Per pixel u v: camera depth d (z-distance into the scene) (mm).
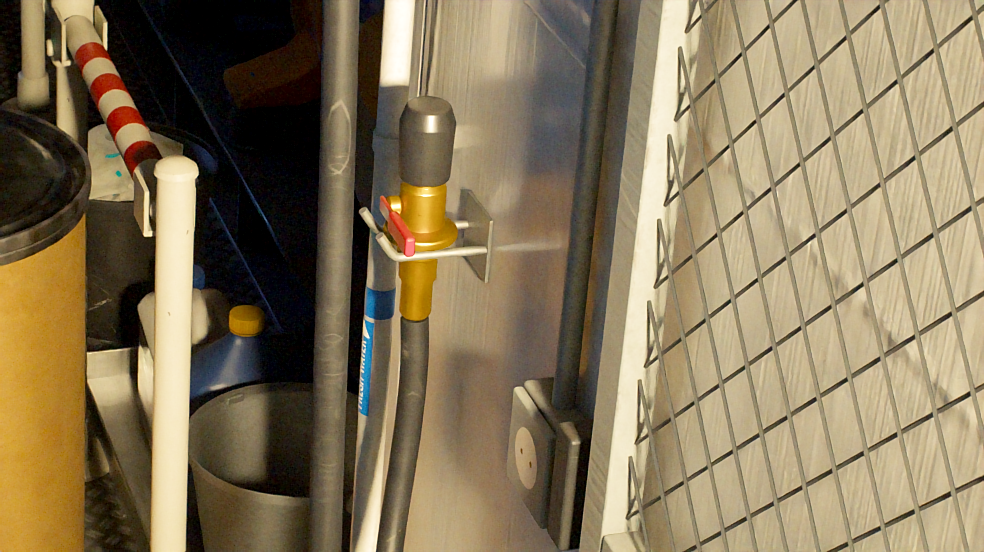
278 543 3207
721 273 1721
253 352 3462
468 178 2208
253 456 3416
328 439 1845
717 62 1697
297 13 4280
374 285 2318
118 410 3781
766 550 1692
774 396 1659
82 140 3406
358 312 3804
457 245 2253
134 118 3035
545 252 2043
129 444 3700
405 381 2224
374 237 2297
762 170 1646
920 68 1438
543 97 2015
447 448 2334
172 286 2860
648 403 1807
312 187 4169
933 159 1433
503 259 2140
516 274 2113
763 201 1649
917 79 1442
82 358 3087
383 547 2275
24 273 2891
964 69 1392
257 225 4267
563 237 2001
